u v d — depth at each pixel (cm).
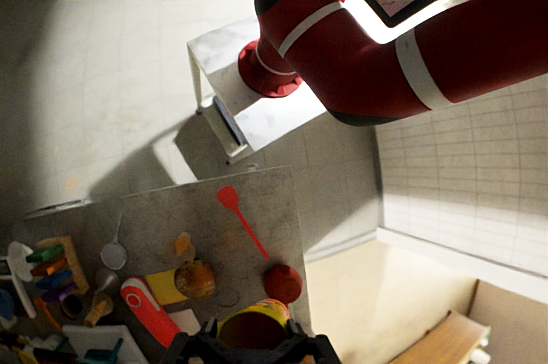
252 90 57.7
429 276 198.8
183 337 15.7
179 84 123.0
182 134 126.3
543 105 32.4
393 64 19.5
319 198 151.7
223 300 49.8
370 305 174.9
